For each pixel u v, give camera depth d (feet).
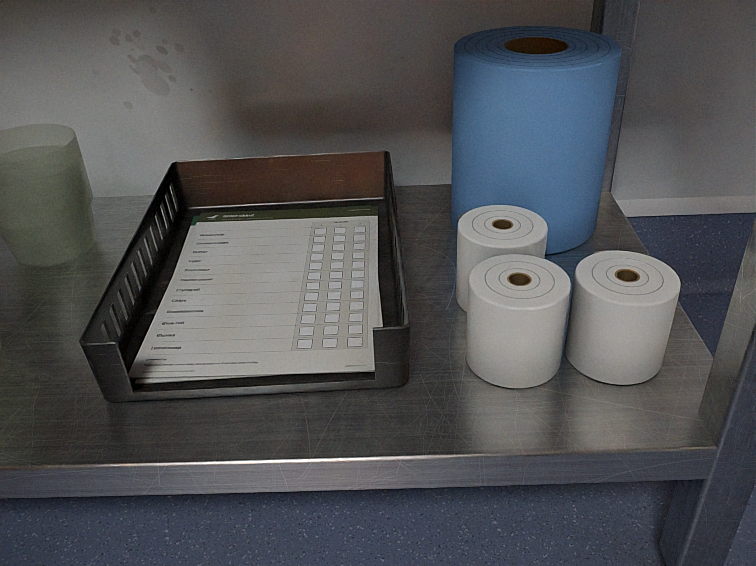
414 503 2.357
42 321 2.190
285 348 1.997
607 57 2.126
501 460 1.670
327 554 2.205
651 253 3.248
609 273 1.816
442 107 2.869
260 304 2.187
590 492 2.365
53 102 2.851
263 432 1.752
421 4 2.645
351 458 1.671
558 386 1.850
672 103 2.860
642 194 3.090
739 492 1.733
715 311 3.185
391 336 1.754
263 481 1.709
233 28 2.692
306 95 2.839
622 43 2.464
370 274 2.306
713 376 1.653
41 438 1.763
